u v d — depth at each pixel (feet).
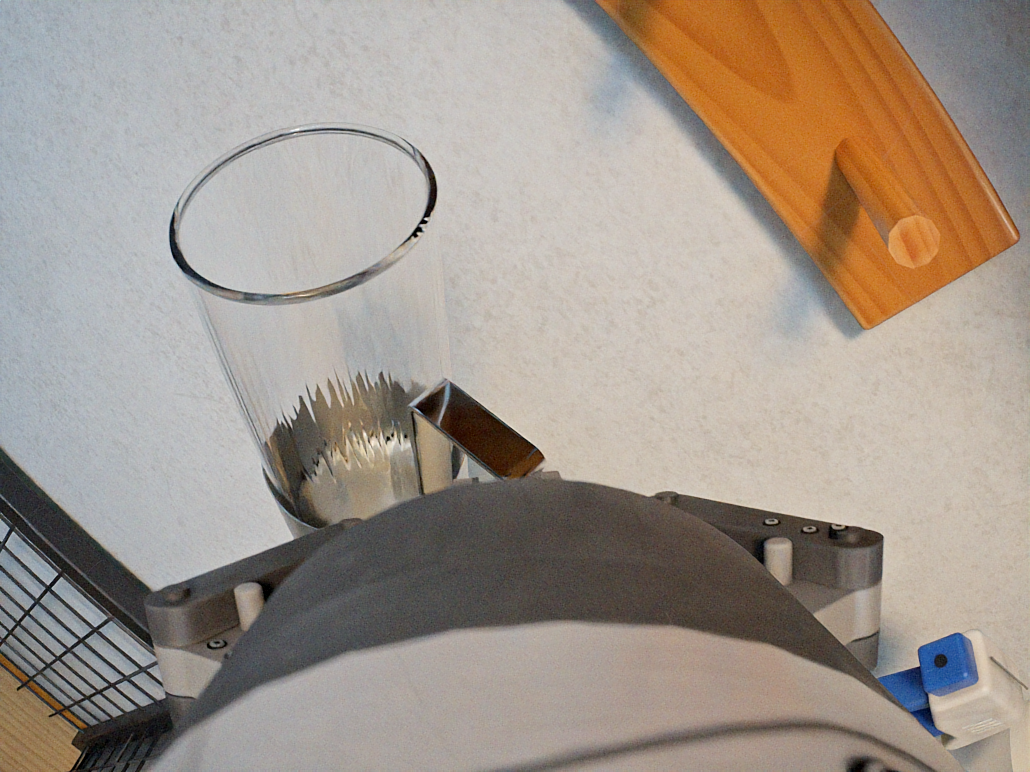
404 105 0.981
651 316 1.065
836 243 0.867
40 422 1.638
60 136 1.151
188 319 1.304
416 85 0.961
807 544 0.435
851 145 0.769
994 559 1.135
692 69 0.802
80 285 1.336
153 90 1.058
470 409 0.640
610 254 1.028
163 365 1.391
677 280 1.023
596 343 1.113
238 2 0.947
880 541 0.418
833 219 0.852
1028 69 0.733
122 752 2.295
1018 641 1.224
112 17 1.000
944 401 1.007
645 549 0.210
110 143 1.133
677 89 0.821
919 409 1.026
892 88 0.747
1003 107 0.768
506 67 0.918
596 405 1.175
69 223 1.256
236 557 1.689
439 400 0.644
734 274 0.995
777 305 1.003
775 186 0.851
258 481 1.502
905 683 0.775
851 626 0.415
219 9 0.958
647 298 1.051
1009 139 0.786
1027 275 0.870
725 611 0.172
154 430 1.512
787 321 1.011
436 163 1.018
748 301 1.011
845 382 1.037
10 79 1.108
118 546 1.844
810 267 0.959
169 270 1.252
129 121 1.100
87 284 1.329
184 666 0.406
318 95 1.002
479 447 0.620
